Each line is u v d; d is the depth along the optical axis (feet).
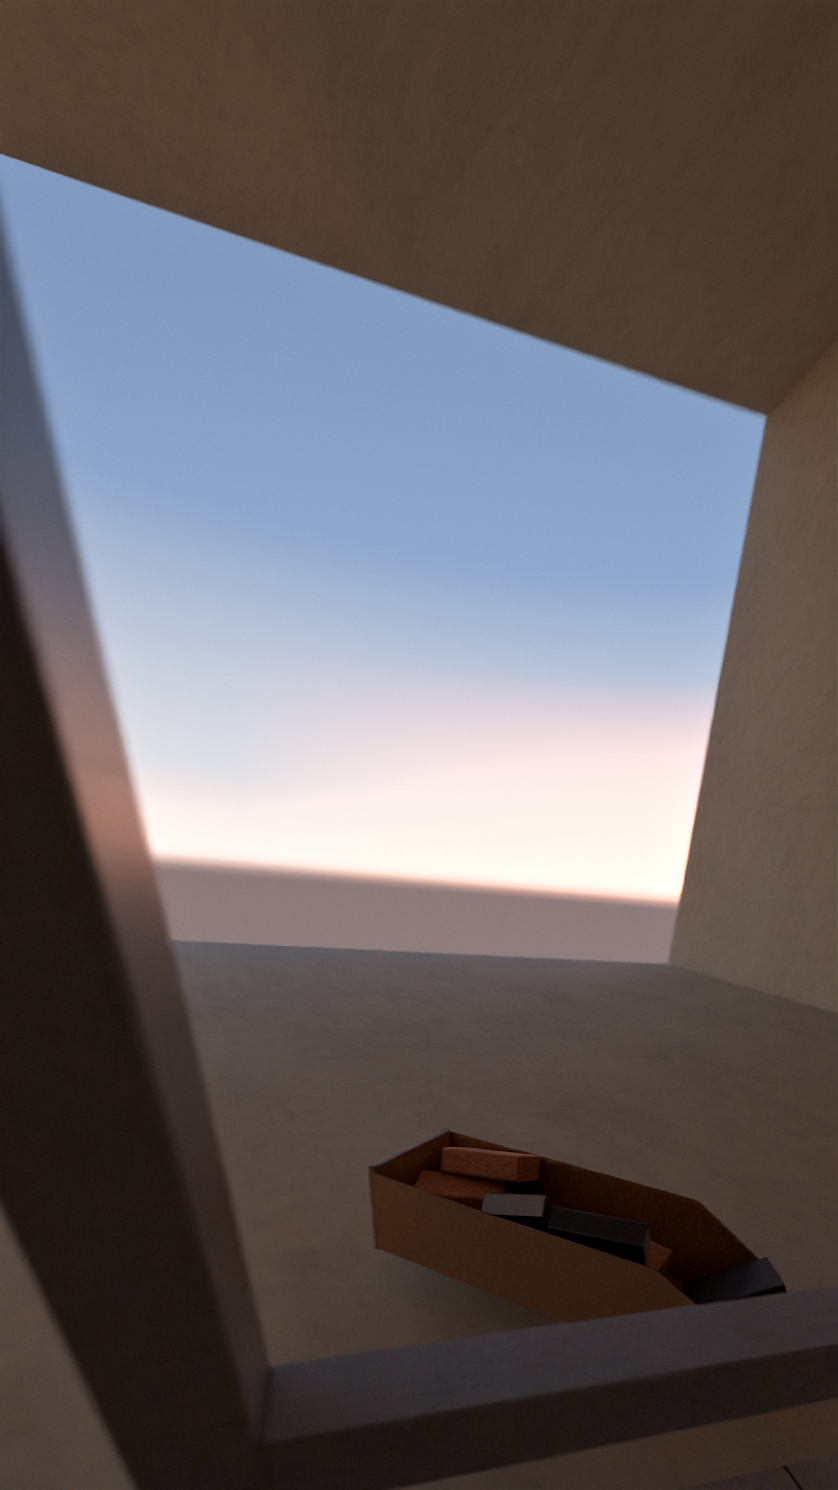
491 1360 0.819
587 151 6.656
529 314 8.607
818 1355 0.899
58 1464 1.578
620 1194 2.229
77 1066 0.422
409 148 6.761
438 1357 0.817
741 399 9.763
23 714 0.326
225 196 7.400
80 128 6.824
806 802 9.826
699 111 6.241
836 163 6.582
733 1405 0.906
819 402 8.972
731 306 8.254
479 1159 2.216
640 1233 1.763
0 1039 0.401
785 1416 1.910
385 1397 0.747
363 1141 3.622
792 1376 0.910
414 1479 0.782
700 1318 0.934
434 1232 2.083
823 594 9.166
